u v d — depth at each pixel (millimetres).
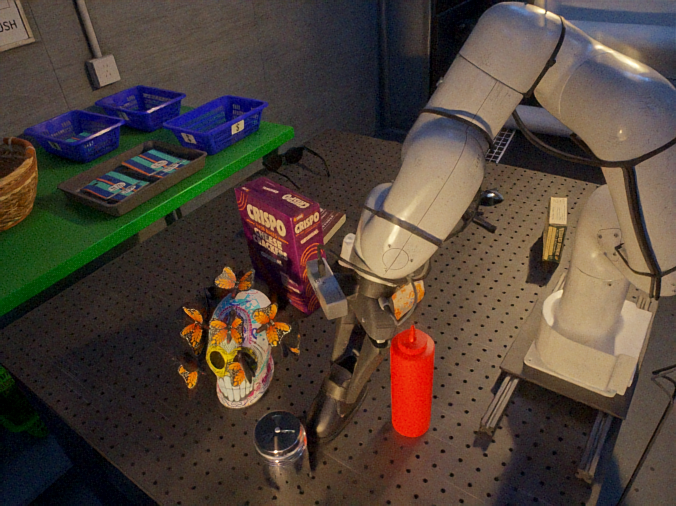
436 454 682
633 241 491
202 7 2010
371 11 2978
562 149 2410
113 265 1109
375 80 3235
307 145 1539
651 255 485
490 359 808
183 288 1022
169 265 1091
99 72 1703
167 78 1975
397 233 508
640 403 1589
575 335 699
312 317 922
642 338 683
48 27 1563
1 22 1440
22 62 1531
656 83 406
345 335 727
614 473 1413
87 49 1684
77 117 1638
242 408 768
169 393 806
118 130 1524
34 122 1613
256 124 1544
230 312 731
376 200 562
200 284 1028
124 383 830
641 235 469
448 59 2511
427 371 632
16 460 1355
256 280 1024
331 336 879
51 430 1074
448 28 2411
